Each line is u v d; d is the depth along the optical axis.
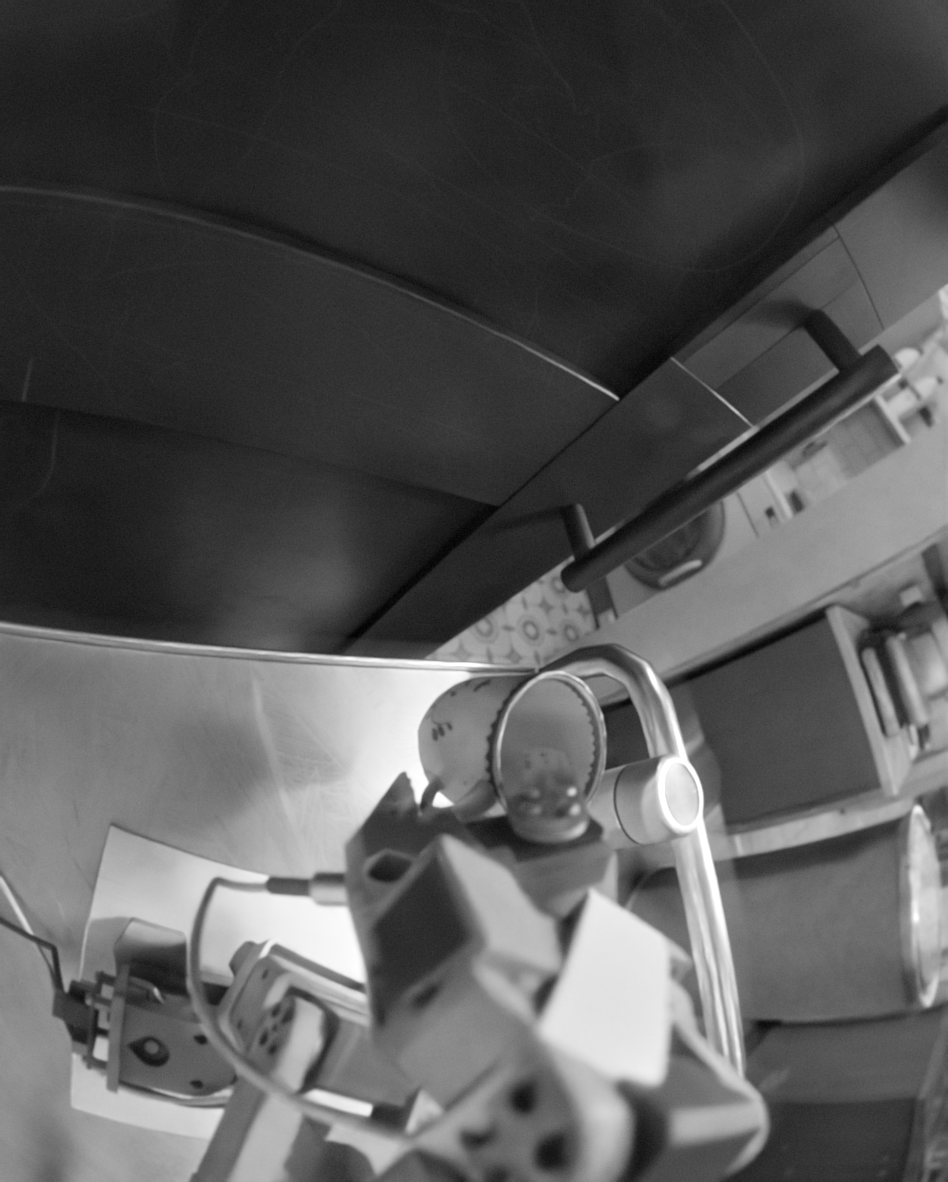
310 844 0.241
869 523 0.887
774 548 1.076
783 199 0.164
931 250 0.167
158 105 0.090
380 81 0.110
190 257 0.146
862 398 0.203
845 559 0.929
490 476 0.321
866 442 1.560
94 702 0.203
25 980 0.111
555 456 0.315
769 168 0.149
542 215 0.173
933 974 0.686
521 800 0.130
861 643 1.032
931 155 0.112
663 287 0.214
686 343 0.239
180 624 0.439
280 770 0.252
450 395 0.251
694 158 0.148
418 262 0.186
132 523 0.292
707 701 1.297
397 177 0.148
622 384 0.275
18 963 0.114
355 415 0.250
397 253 0.180
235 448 0.261
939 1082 0.614
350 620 0.505
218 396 0.214
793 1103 0.807
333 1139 0.070
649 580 1.682
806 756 1.041
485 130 0.135
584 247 0.190
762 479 1.412
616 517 0.397
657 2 0.083
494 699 0.183
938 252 0.167
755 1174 0.730
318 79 0.103
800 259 0.187
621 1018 0.056
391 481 0.321
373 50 0.098
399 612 0.485
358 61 0.101
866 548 0.890
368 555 0.398
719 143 0.140
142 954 0.145
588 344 0.245
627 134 0.139
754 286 0.205
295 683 0.281
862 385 0.198
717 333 0.233
